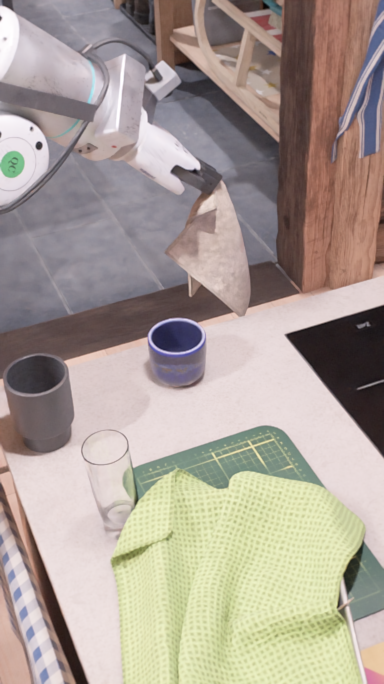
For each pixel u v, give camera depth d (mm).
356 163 2711
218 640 961
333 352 1341
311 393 1278
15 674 1989
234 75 3556
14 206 1032
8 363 2750
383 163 2752
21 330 2866
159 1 3951
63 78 1015
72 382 1308
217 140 3768
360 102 2549
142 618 992
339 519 1058
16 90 986
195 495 1083
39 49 991
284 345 1357
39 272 3105
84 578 1057
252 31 3412
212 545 1054
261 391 1284
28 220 3351
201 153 3690
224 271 1335
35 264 3141
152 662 933
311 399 1269
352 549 1019
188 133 3820
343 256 2906
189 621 967
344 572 1050
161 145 1135
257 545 1068
